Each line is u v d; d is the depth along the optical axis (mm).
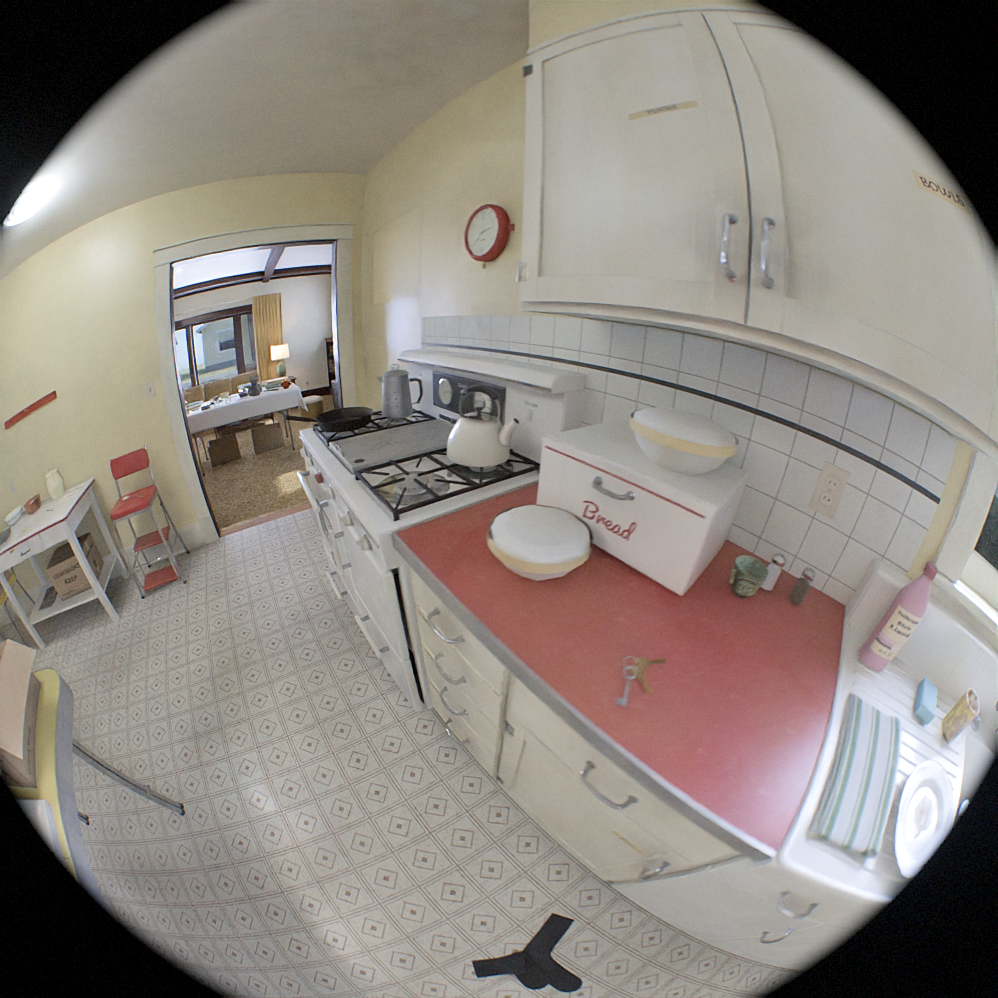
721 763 305
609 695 428
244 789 770
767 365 575
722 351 651
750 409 640
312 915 409
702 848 277
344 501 940
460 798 924
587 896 569
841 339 264
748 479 691
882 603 393
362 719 1174
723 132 232
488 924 492
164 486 1734
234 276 3866
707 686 420
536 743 575
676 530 564
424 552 712
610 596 609
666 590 619
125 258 904
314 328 5826
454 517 836
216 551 2011
